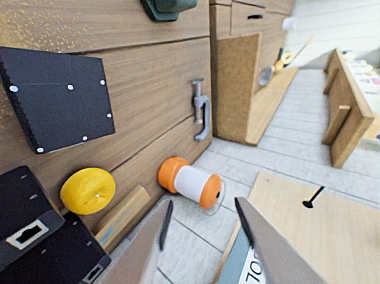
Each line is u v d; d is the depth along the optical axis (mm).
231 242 299
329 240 281
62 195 190
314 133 577
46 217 114
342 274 242
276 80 1152
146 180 348
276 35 1024
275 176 419
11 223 107
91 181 195
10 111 154
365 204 337
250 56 405
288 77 1177
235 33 517
